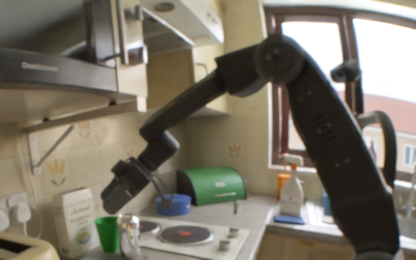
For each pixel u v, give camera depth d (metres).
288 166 1.447
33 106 0.459
